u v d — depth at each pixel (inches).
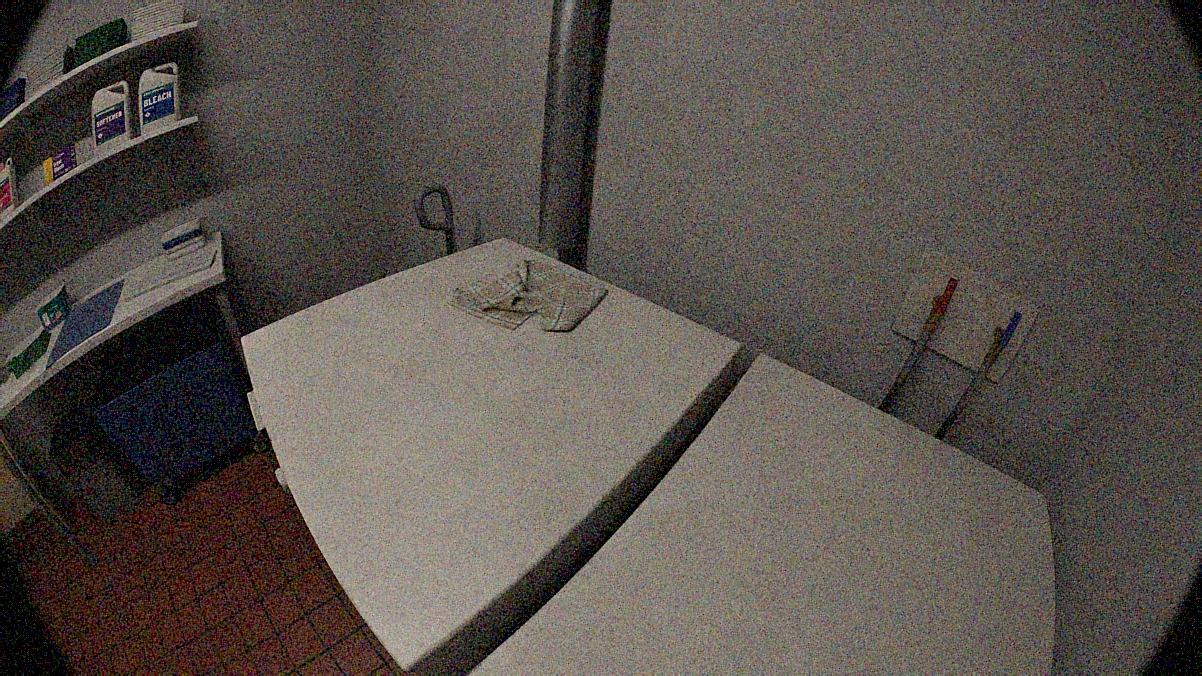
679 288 35.13
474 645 11.95
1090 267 12.08
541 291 31.02
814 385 24.15
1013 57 11.36
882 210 21.90
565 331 26.80
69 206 16.70
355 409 18.28
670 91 28.02
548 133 32.24
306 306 67.60
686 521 15.39
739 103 25.20
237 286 53.04
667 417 20.80
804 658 9.78
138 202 30.32
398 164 60.42
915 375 23.93
